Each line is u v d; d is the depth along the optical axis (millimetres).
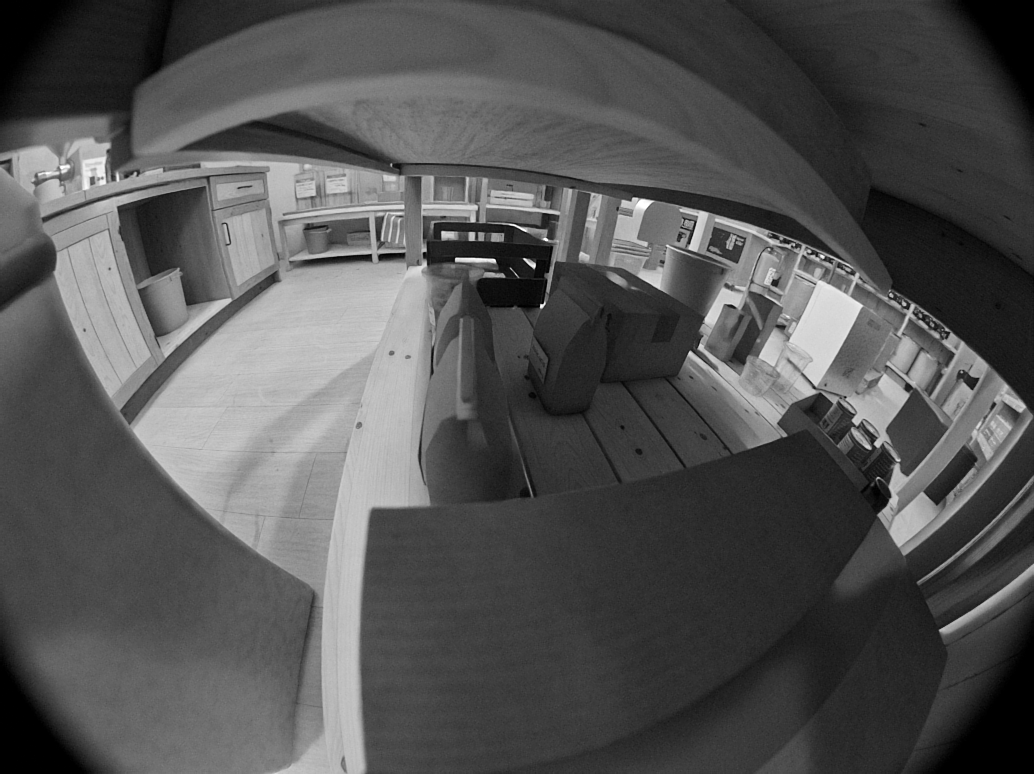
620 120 64
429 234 643
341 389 829
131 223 571
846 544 83
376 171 352
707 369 723
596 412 424
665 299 502
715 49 57
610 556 99
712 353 805
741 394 637
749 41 50
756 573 85
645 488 127
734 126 59
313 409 741
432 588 83
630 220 2433
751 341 747
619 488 127
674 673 57
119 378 415
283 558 396
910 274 119
